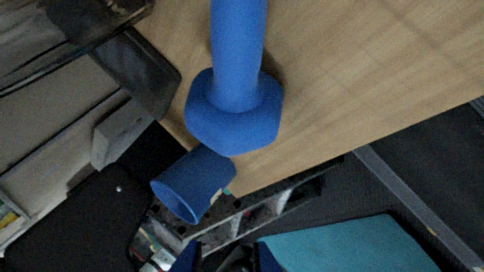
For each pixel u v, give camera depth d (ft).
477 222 4.571
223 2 0.688
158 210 5.487
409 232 6.415
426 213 5.019
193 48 1.158
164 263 9.700
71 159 6.096
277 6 0.843
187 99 0.962
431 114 0.779
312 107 0.996
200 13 1.026
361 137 0.956
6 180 4.513
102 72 4.024
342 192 6.874
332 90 0.910
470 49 0.643
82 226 1.762
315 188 7.058
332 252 8.746
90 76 3.861
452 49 0.662
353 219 7.205
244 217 6.678
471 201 4.407
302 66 0.919
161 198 1.571
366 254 7.809
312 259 9.761
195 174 1.437
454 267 6.284
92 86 4.137
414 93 0.771
